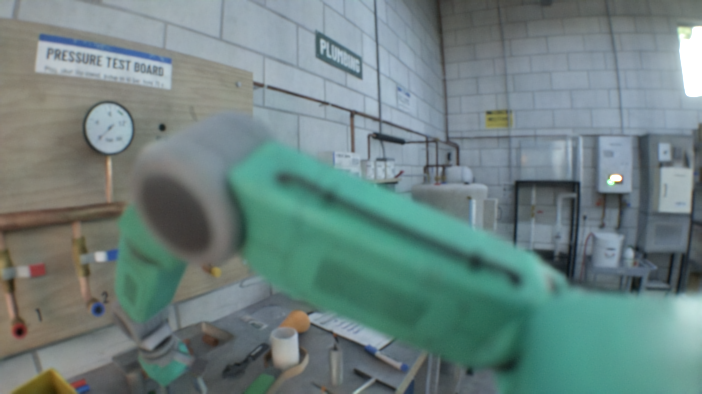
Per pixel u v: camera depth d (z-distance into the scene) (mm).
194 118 723
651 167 2130
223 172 194
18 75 380
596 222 2675
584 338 103
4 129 371
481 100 3203
